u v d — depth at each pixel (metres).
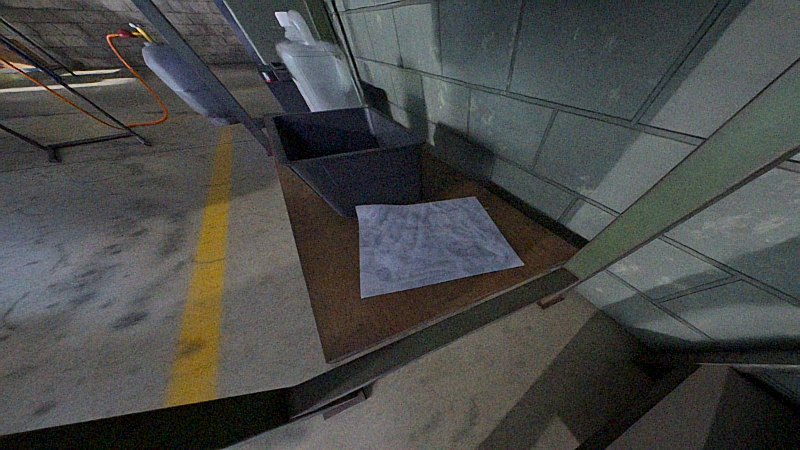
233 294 0.475
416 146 0.306
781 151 0.122
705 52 0.178
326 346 0.231
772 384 0.267
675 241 0.270
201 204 0.717
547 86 0.297
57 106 1.598
